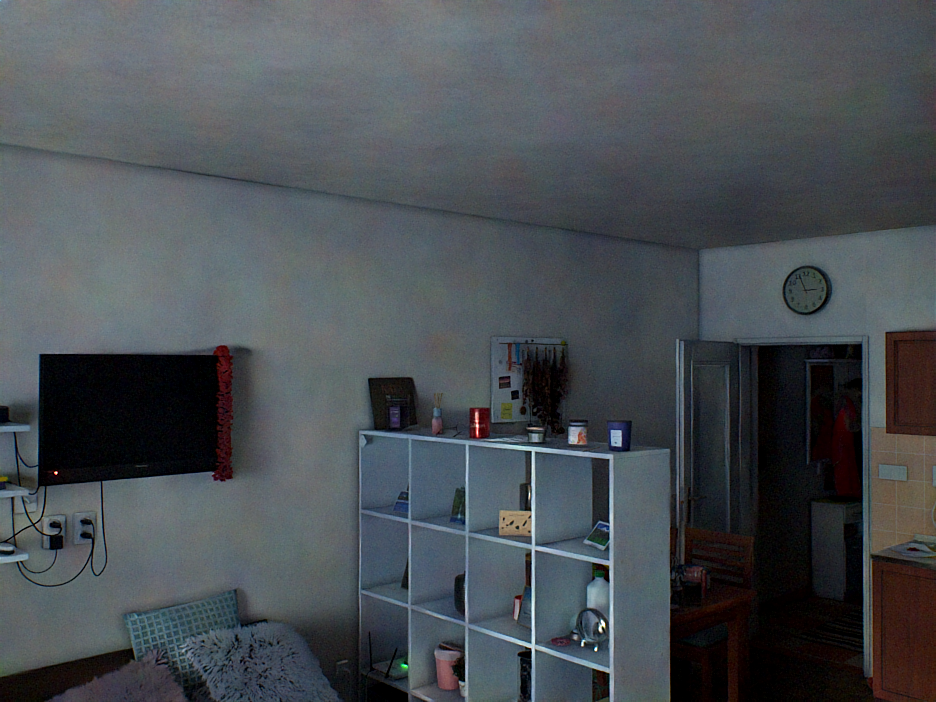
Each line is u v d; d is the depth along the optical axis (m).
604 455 3.126
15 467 3.216
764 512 6.703
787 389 6.952
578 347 5.294
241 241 3.825
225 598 3.691
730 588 4.392
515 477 3.827
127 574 3.484
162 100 2.658
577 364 5.286
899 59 2.290
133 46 2.203
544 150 3.278
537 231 5.065
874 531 5.253
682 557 5.231
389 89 2.548
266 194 3.908
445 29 2.088
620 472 3.126
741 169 3.596
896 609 4.613
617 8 1.962
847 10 1.972
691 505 5.312
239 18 2.022
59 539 3.271
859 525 7.226
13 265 3.218
